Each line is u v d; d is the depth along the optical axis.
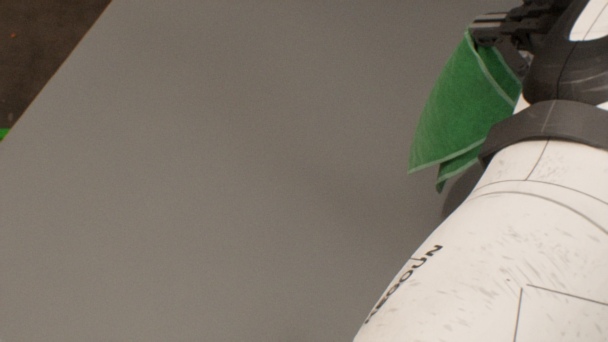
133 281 1.107
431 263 0.350
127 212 1.155
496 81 0.849
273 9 1.324
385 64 1.275
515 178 0.385
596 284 0.335
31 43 2.250
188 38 1.297
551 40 0.425
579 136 0.379
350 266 1.119
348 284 1.107
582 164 0.376
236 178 1.181
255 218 1.152
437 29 1.307
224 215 1.154
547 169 0.380
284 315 1.086
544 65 0.411
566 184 0.370
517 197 0.368
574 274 0.335
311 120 1.227
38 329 1.076
